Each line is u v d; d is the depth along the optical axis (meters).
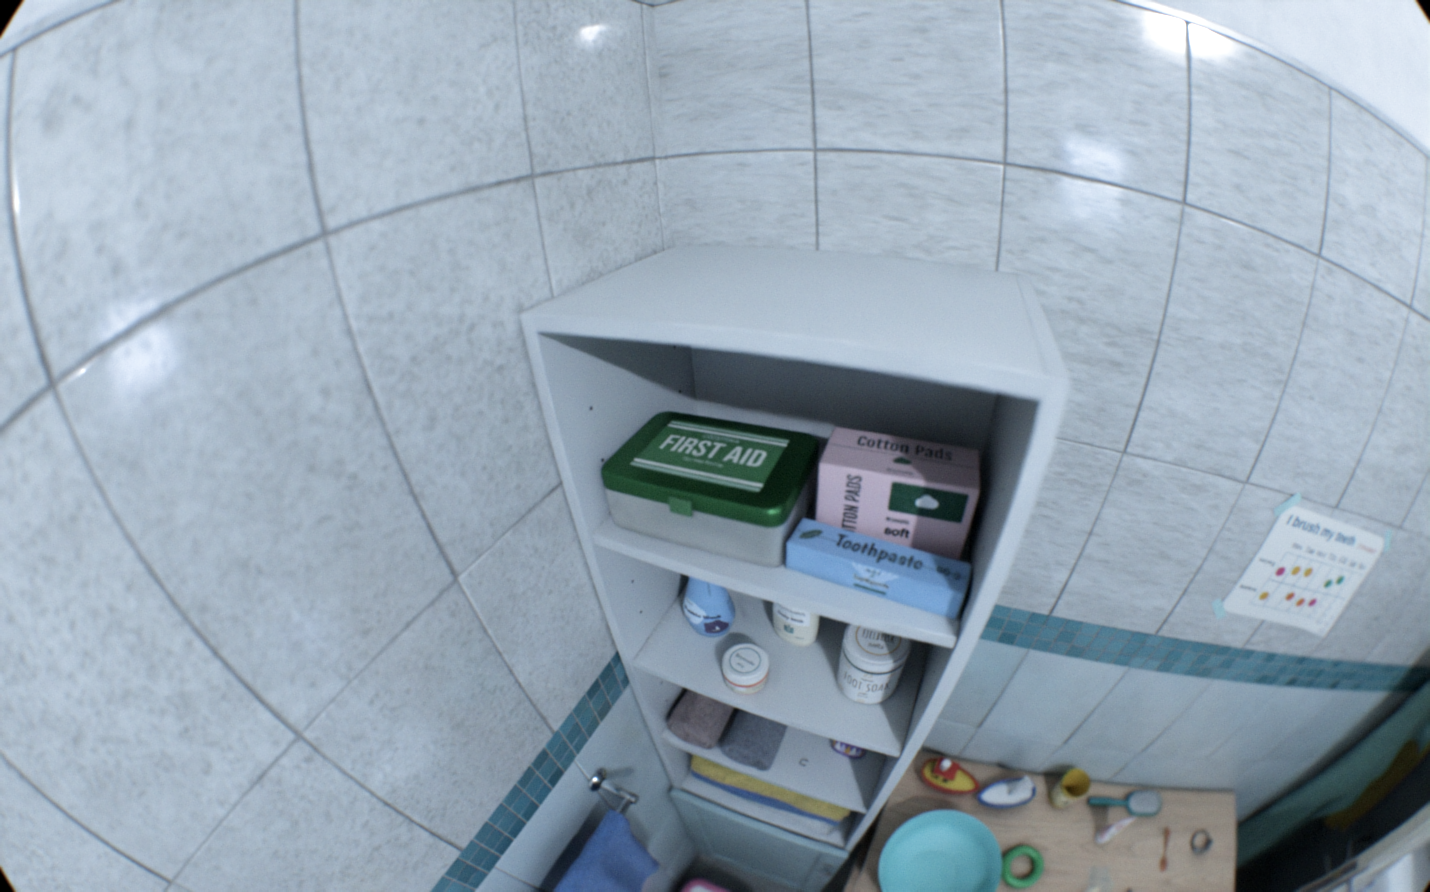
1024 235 0.436
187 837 0.142
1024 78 0.346
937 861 0.747
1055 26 0.298
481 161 0.338
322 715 0.281
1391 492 0.255
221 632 0.208
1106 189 0.366
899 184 0.469
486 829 0.462
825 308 0.364
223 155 0.159
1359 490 0.297
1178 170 0.312
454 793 0.416
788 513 0.464
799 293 0.400
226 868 0.164
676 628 0.733
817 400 0.634
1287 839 0.566
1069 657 0.678
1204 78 0.240
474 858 0.442
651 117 0.515
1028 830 0.754
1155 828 0.640
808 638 0.677
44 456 0.091
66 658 0.093
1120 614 0.594
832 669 0.652
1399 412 0.220
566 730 0.598
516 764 0.509
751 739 0.743
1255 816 0.594
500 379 0.419
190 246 0.160
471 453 0.405
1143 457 0.482
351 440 0.297
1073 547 0.586
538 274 0.431
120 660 0.133
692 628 0.732
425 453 0.360
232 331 0.201
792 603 0.463
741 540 0.482
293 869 0.224
